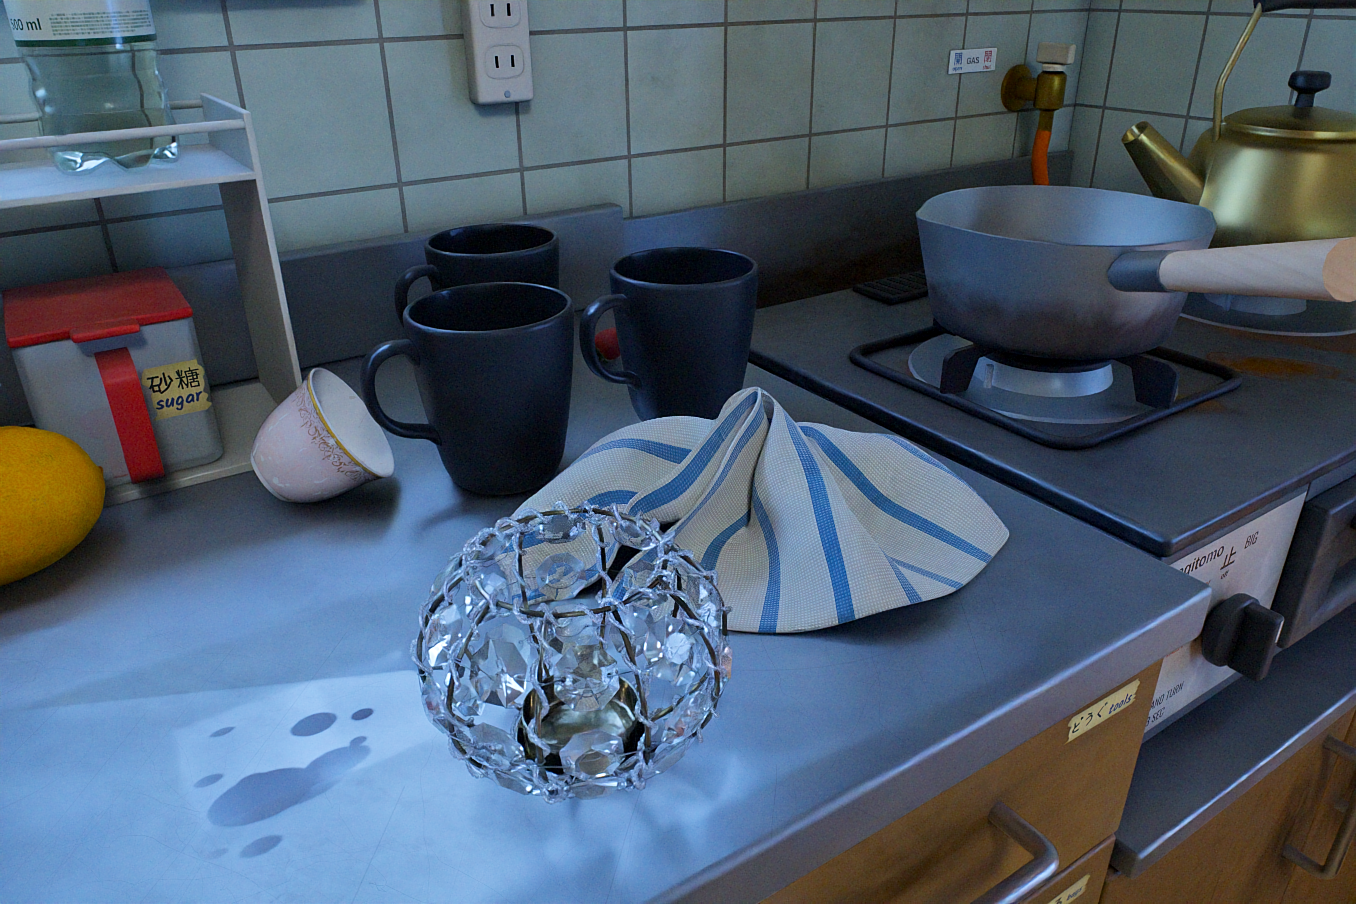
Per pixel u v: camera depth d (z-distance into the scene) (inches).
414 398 26.18
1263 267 17.29
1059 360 25.73
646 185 33.17
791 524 17.68
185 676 15.80
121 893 12.01
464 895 11.95
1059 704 15.89
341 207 27.88
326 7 25.76
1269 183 28.94
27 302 21.15
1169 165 30.17
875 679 15.53
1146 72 40.80
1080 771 18.36
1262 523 21.84
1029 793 17.45
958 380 25.42
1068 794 18.45
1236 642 21.63
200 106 23.35
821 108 36.08
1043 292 23.22
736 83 33.65
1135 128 30.56
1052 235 28.88
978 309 24.54
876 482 19.76
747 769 13.81
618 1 30.20
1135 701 18.59
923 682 15.45
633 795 13.39
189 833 12.86
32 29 18.52
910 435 24.70
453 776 13.75
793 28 34.11
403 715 14.91
